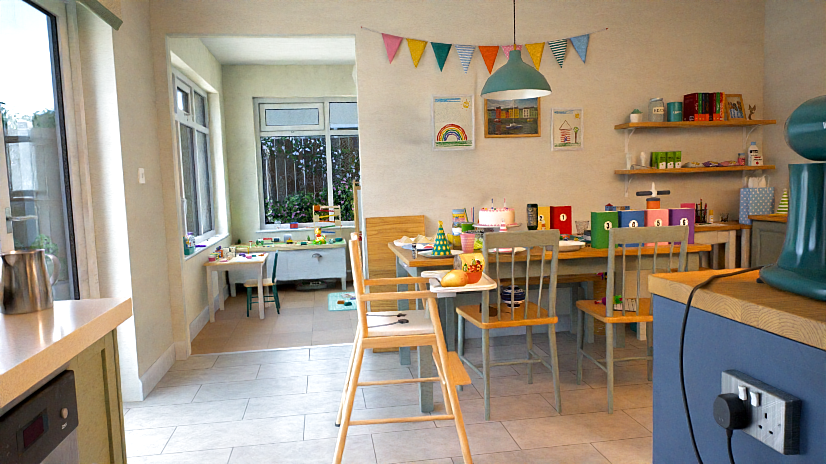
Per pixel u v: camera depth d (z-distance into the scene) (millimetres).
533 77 2997
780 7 4211
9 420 773
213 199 6269
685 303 1157
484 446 2508
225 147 6463
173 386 3396
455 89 4057
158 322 3595
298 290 6321
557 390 2836
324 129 6869
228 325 4839
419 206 4088
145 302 3356
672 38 4266
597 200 4284
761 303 968
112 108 3038
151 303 3470
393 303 3967
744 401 967
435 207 4106
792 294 1028
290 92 6590
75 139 2962
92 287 3045
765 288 1087
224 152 6379
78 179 2976
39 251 1103
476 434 2628
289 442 2610
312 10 3869
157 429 2798
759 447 973
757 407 938
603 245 3021
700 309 1113
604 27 4182
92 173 3049
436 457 2424
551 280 2802
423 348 2870
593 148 4245
